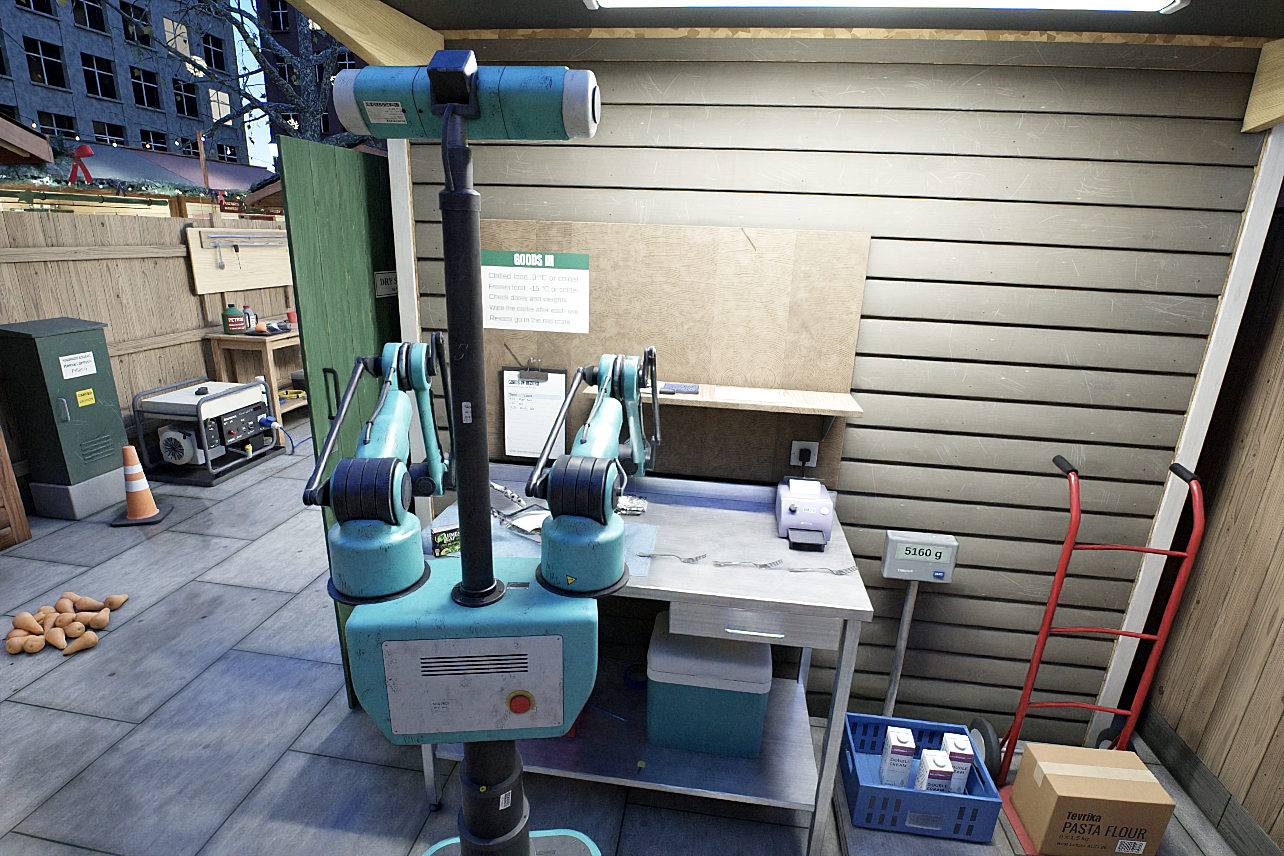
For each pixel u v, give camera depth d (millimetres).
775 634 1565
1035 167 1743
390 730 1021
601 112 1859
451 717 1025
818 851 1763
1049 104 1692
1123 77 1650
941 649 2223
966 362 1932
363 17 1451
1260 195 1673
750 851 1836
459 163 833
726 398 1844
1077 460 1964
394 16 1580
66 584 3034
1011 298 1853
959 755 1875
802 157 1820
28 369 3440
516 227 1958
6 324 3466
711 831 1896
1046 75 1674
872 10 1497
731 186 1869
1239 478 1960
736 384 2008
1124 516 2002
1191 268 1760
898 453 2037
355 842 1813
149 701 2312
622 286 1966
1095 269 1797
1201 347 1817
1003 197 1776
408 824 1878
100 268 4081
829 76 1748
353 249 2059
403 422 1138
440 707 1016
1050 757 1896
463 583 1028
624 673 2214
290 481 4403
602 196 1929
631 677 2231
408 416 1178
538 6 1551
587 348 2041
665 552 1736
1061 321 1851
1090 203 1758
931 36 1688
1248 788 1825
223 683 2426
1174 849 1862
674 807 1975
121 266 4229
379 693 997
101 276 4096
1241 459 1957
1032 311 1855
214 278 4941
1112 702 2182
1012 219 1790
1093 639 2141
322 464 1004
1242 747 1859
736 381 2005
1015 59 1673
